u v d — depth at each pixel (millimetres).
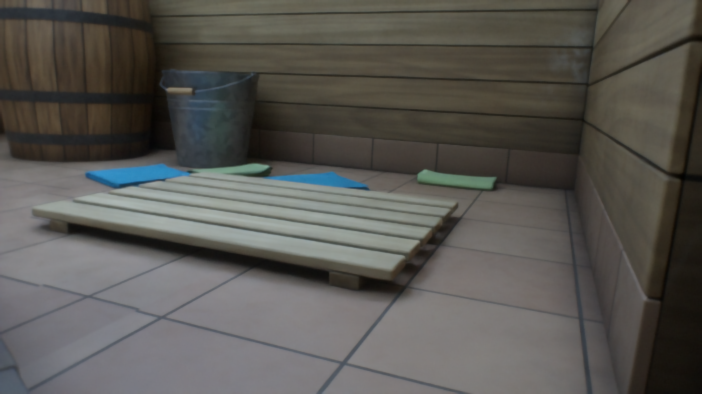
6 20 1360
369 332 501
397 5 1445
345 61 1532
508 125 1389
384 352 463
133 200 868
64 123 1425
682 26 344
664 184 346
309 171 1477
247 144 1528
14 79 1389
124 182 1130
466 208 1078
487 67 1383
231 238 675
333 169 1535
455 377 426
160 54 1781
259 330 495
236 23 1647
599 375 438
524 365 450
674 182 342
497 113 1394
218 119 1413
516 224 959
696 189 338
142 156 1634
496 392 407
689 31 326
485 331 513
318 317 529
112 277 611
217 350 453
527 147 1380
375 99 1517
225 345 463
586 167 1029
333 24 1525
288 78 1612
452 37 1404
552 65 1322
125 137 1541
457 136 1446
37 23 1349
